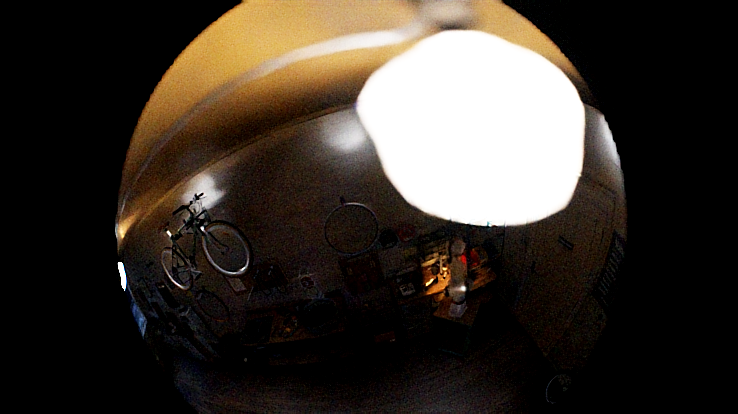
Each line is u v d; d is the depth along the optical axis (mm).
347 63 621
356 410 1740
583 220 983
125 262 1470
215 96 382
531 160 180
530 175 190
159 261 1844
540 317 1684
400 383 2011
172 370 1630
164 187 1166
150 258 1768
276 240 2131
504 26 234
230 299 2334
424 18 229
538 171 184
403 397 1814
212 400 1493
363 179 2048
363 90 1262
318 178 1961
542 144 164
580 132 740
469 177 230
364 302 2703
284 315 2346
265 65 388
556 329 1342
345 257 2365
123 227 600
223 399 1631
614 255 538
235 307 2403
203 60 179
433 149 241
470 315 1750
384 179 2085
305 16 221
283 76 545
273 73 479
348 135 1847
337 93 1151
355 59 594
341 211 2140
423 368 2130
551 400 697
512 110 153
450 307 1914
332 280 2465
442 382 1862
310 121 1724
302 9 188
